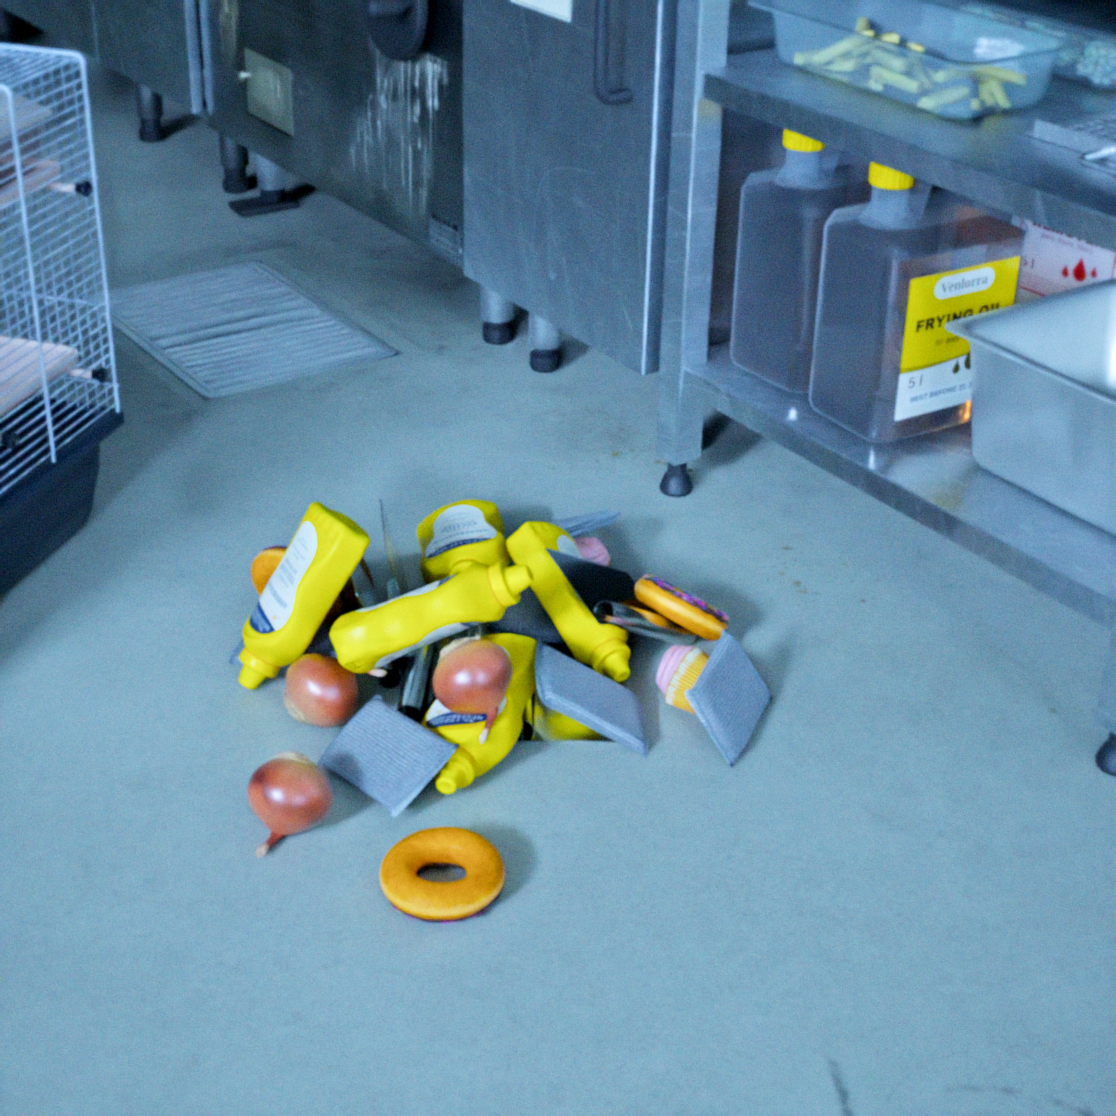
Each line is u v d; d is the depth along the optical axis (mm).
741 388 2092
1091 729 1813
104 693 1832
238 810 1671
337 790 1700
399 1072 1393
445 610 1688
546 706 1827
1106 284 1979
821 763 1754
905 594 2036
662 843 1642
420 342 2638
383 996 1464
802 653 1925
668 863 1617
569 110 2173
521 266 2348
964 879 1607
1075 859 1634
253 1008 1449
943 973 1501
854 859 1628
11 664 1875
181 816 1661
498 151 2322
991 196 1684
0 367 2009
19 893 1564
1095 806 1703
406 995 1466
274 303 2754
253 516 2164
